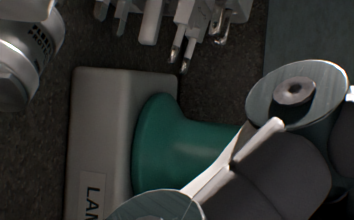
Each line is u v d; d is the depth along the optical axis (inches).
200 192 2.72
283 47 15.81
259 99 3.11
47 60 7.38
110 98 9.76
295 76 3.13
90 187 9.94
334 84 2.94
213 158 10.03
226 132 10.24
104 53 11.33
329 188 2.95
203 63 15.87
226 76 15.67
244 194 2.69
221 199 2.68
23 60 6.74
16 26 6.89
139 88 10.18
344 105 2.84
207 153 10.08
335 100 2.84
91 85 9.87
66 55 9.88
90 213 9.96
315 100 2.91
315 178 2.82
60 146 9.98
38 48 7.05
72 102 10.02
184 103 16.10
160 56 14.50
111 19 11.49
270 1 15.88
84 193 9.98
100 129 9.85
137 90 10.09
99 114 9.84
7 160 8.48
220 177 2.75
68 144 10.09
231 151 2.99
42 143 9.39
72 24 9.98
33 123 9.07
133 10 11.50
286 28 15.77
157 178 10.24
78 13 10.15
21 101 6.88
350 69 15.26
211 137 10.20
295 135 2.83
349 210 3.11
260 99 3.11
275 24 15.86
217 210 2.65
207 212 2.65
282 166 2.76
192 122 10.62
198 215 2.61
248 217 2.66
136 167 9.99
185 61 10.41
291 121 2.86
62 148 10.05
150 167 10.07
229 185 2.71
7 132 8.41
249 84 15.47
